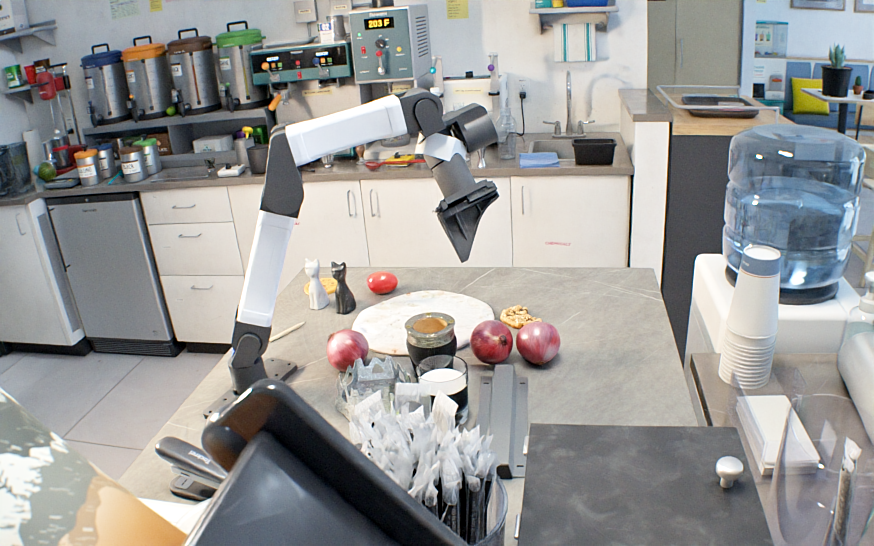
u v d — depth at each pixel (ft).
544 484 2.034
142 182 9.056
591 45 8.903
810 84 17.781
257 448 0.664
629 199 7.966
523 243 8.402
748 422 3.019
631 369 3.661
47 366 10.309
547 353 3.681
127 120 10.379
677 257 8.063
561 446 2.201
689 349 4.818
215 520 0.569
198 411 3.580
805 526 2.467
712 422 3.198
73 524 0.565
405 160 8.251
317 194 8.618
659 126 7.391
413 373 3.812
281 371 3.866
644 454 2.118
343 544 0.668
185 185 8.838
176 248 9.389
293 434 0.694
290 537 0.622
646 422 3.201
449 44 9.493
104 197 9.194
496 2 9.108
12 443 0.573
